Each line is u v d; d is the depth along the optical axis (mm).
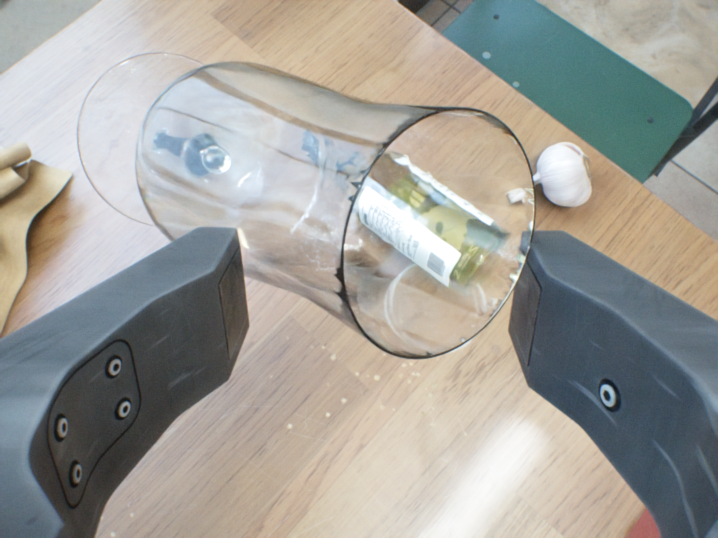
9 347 78
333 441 413
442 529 396
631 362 84
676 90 1415
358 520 397
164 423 98
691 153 1363
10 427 64
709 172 1348
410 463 410
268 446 411
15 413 66
